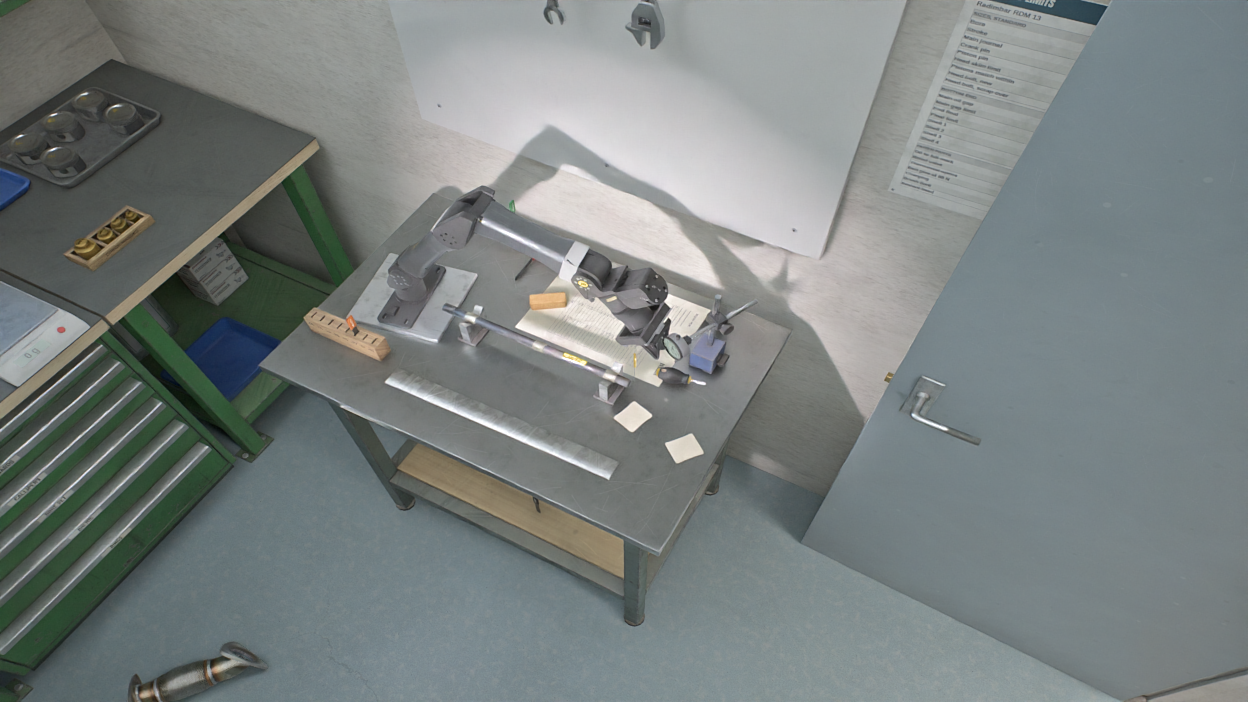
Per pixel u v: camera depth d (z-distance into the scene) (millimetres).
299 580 2452
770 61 1353
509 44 1596
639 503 1622
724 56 1387
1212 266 1107
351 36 1850
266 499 2593
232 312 2770
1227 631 1752
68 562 2193
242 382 2562
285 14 1898
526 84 1662
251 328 2674
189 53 2222
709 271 1920
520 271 1931
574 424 1720
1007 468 1674
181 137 2202
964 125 1317
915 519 2022
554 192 1955
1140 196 1076
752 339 1833
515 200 2057
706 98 1475
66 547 2163
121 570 2378
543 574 2449
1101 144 1047
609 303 1575
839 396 2089
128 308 1935
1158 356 1266
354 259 2777
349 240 2678
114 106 2192
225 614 2402
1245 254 1073
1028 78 1212
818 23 1262
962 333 1429
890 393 1665
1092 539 1725
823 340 1932
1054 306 1285
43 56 2225
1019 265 1255
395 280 1785
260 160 2154
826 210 1556
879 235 1588
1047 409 1478
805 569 2450
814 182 1514
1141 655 2004
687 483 1644
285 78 2104
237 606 2414
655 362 1802
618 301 1571
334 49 1916
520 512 2289
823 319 1869
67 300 1927
